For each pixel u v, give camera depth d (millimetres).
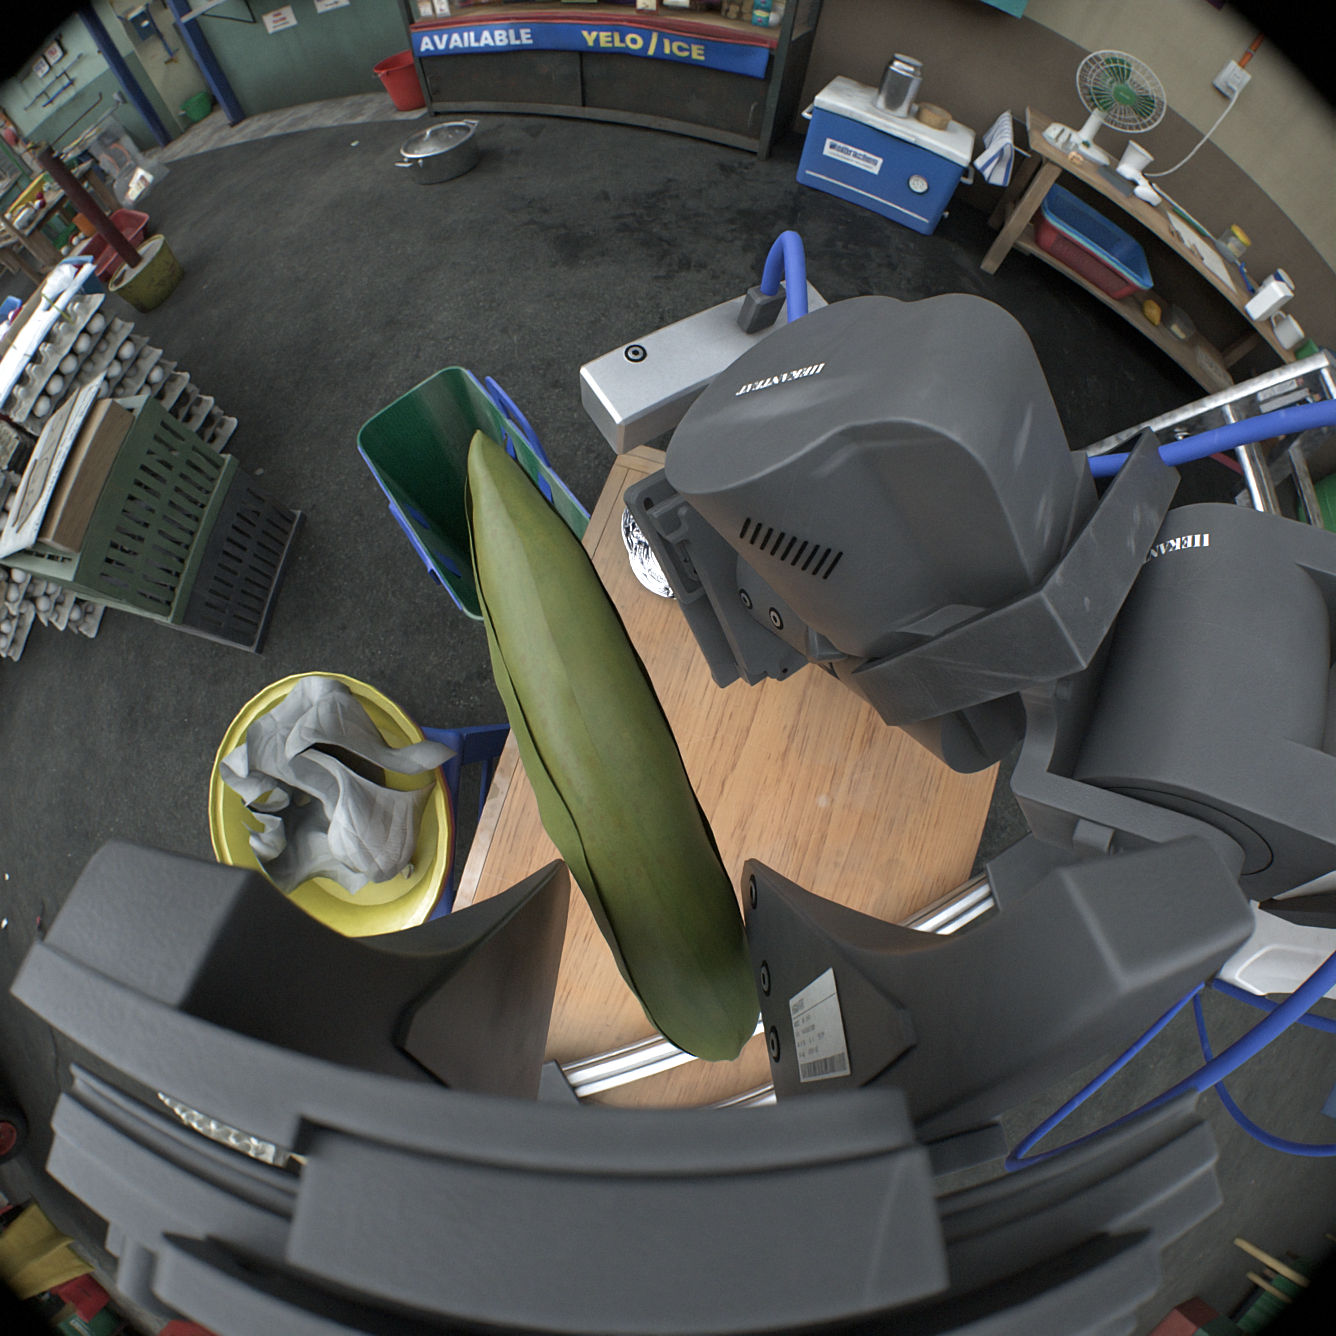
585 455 1051
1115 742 81
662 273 1137
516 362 1085
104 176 1451
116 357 635
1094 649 71
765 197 1206
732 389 104
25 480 470
